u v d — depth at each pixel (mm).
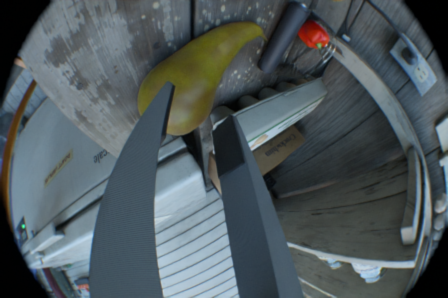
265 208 53
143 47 74
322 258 220
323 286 234
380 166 212
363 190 217
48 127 222
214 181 484
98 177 214
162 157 253
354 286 142
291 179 669
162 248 703
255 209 51
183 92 78
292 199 603
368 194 189
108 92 83
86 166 216
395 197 107
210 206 865
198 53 79
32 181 132
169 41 83
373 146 241
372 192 181
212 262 712
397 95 129
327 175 445
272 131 235
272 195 908
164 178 233
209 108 101
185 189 265
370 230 115
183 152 287
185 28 80
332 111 326
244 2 77
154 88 75
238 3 76
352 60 150
